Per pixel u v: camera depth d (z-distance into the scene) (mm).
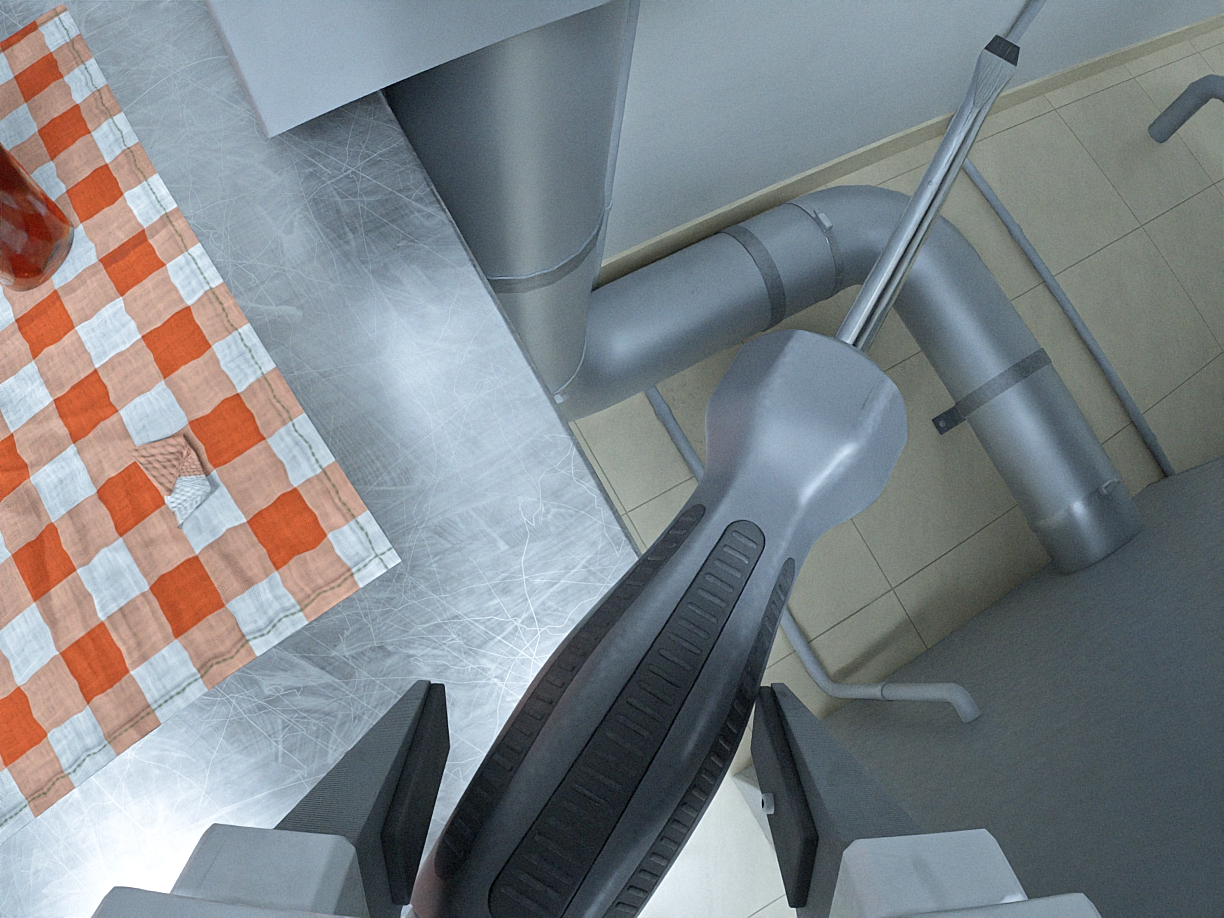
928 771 705
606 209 1043
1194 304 1425
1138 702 557
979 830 71
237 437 301
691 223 1282
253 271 320
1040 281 1397
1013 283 1390
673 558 108
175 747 270
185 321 311
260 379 307
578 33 393
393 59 245
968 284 1100
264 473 298
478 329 321
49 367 301
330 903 64
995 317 1089
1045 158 1476
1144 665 614
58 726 266
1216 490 956
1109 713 574
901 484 1273
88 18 349
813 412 111
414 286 323
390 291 322
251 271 320
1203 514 899
